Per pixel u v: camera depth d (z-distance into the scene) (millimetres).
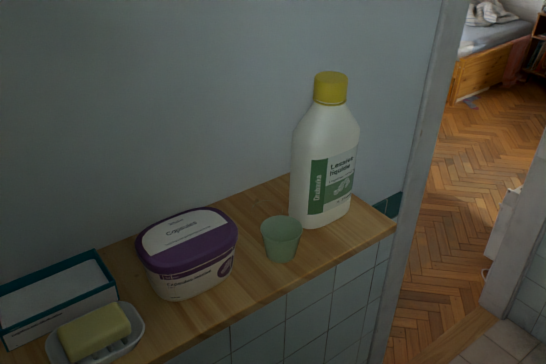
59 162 601
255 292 636
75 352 511
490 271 2405
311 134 658
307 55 774
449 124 4250
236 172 800
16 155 564
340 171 706
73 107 579
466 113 4444
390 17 854
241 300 624
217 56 670
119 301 587
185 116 685
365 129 966
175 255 589
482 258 2828
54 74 548
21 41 511
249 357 1090
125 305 586
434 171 3604
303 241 723
